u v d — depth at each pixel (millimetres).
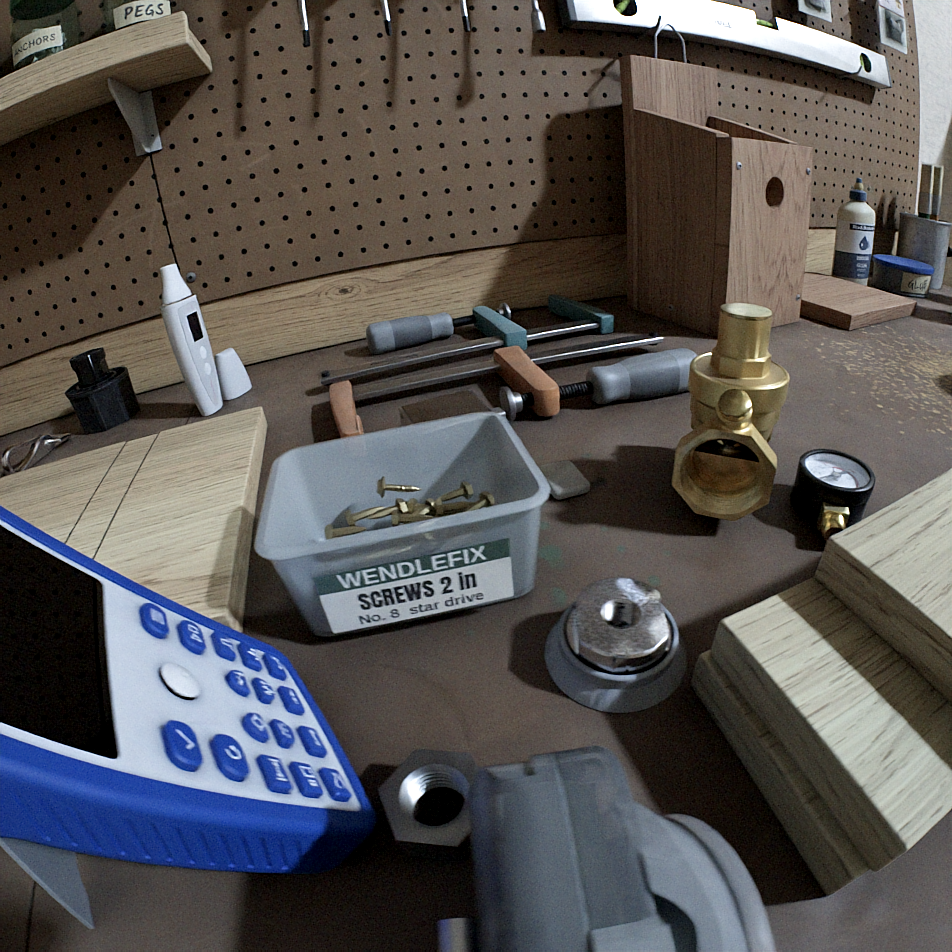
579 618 178
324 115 450
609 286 631
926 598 116
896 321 503
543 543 250
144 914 109
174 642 137
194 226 468
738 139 374
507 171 527
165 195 444
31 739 68
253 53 399
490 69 465
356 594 192
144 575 228
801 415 328
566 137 521
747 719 136
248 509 285
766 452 211
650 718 162
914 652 115
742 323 210
